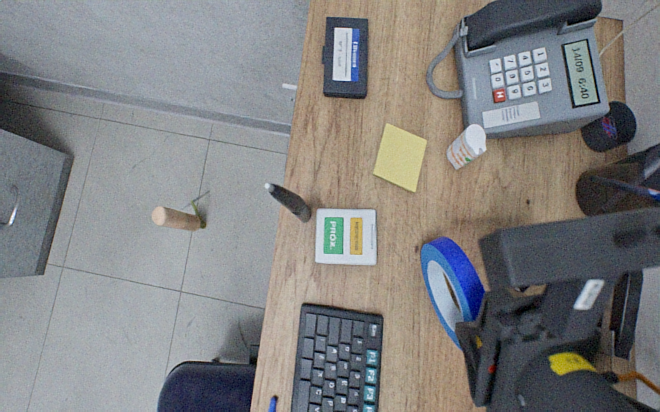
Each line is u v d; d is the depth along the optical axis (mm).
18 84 1241
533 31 383
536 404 174
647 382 182
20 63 1059
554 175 403
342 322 359
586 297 154
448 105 420
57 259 1133
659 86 376
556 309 168
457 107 419
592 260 148
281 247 390
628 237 144
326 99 422
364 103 421
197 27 682
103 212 1160
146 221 1153
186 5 620
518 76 381
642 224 154
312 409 344
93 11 699
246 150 1196
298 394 347
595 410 148
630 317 337
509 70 386
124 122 1217
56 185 1117
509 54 388
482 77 395
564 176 403
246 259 1129
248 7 593
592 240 151
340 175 405
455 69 428
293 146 412
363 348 358
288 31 637
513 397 196
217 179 1178
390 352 370
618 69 427
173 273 1122
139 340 1086
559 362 174
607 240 151
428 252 333
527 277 145
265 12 597
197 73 885
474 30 386
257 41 689
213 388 629
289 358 369
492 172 404
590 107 352
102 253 1135
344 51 415
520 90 378
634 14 422
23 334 1091
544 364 178
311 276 384
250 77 849
